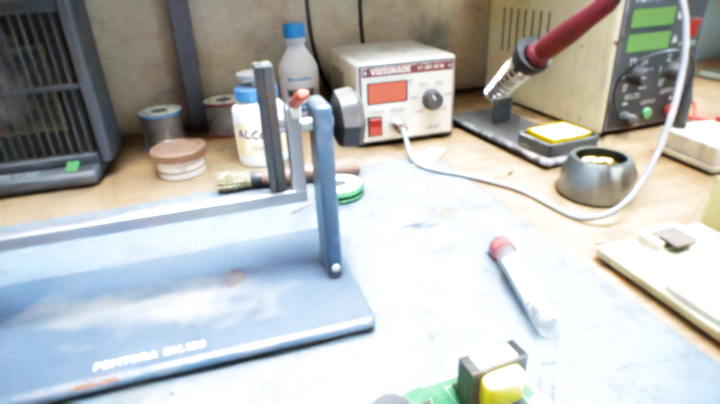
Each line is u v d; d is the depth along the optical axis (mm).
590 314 287
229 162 547
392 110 552
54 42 462
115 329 279
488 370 214
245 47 657
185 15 602
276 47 670
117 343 268
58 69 473
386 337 279
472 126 588
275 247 352
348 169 474
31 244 258
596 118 558
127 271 333
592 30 538
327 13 672
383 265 345
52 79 475
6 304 305
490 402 214
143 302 301
